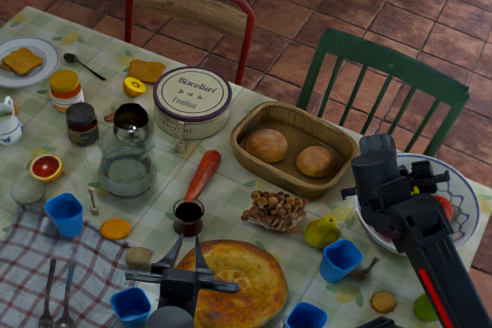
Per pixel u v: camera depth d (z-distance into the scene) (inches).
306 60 106.24
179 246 40.39
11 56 61.07
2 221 51.63
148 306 45.42
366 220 36.17
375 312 49.49
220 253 49.74
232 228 53.05
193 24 109.30
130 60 63.17
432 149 65.85
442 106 102.78
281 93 101.51
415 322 49.16
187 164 56.43
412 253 33.11
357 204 52.59
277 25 110.75
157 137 57.89
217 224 53.17
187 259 49.10
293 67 105.04
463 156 97.03
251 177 56.14
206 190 55.02
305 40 109.08
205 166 54.63
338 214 54.59
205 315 46.79
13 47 62.39
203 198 54.53
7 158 55.31
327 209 54.81
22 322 46.66
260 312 47.45
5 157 55.36
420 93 104.06
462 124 100.86
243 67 73.36
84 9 109.80
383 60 61.95
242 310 47.73
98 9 110.06
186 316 34.83
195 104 55.72
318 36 109.94
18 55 61.27
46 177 52.94
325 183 56.08
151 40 106.30
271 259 49.91
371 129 98.67
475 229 50.82
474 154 97.45
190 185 53.93
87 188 54.20
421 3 118.00
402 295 50.51
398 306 49.91
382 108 101.37
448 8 117.99
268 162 56.41
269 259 49.83
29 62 60.87
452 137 99.10
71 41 64.19
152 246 51.51
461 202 54.15
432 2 118.54
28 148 56.11
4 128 53.63
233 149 55.86
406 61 60.52
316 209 54.73
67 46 63.74
